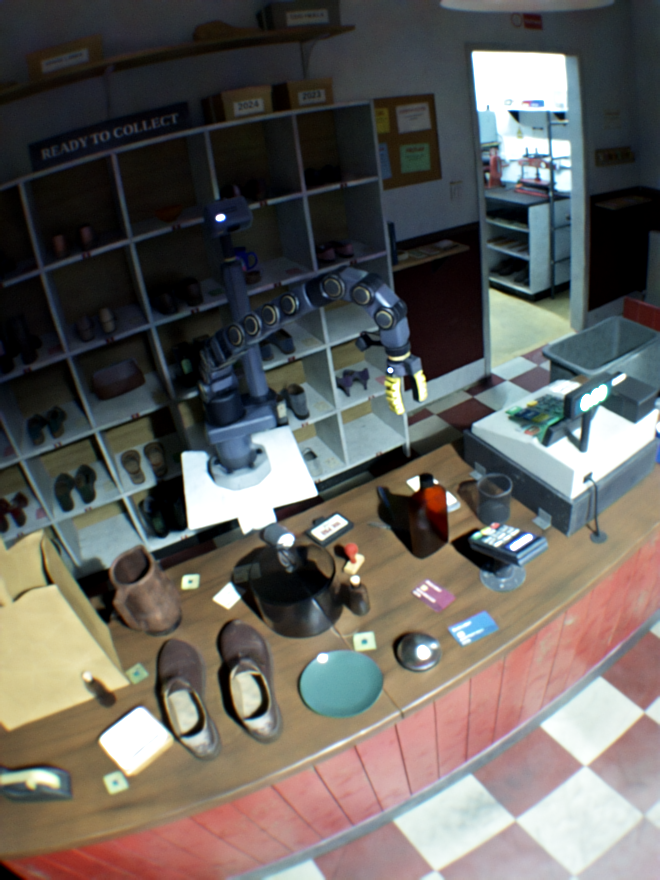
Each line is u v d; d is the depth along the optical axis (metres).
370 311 0.962
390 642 0.993
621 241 4.055
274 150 2.311
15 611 0.732
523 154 4.509
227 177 2.346
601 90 3.415
